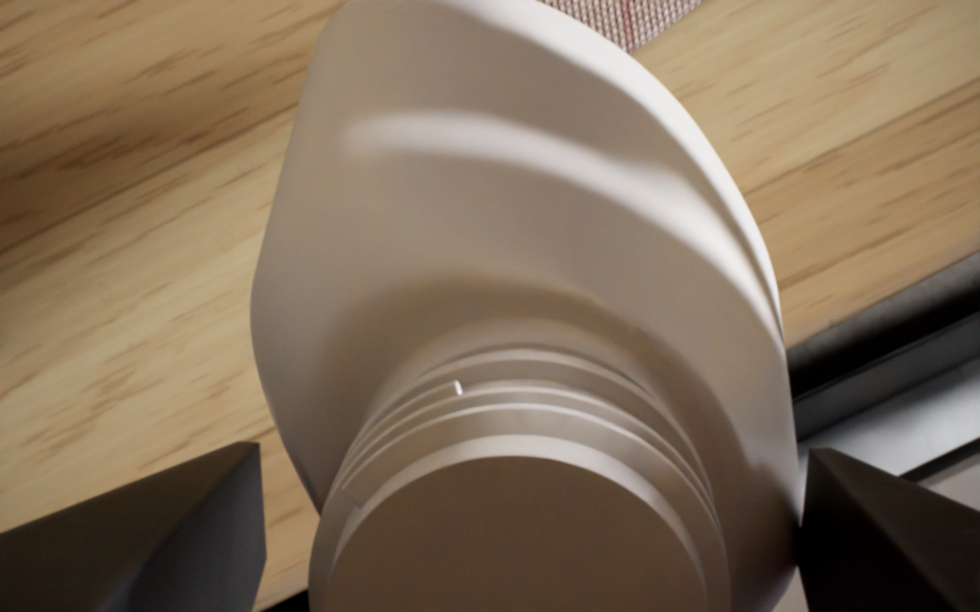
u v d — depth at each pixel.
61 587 0.110
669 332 0.136
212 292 0.311
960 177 0.312
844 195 0.312
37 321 0.310
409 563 0.113
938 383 1.010
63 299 0.311
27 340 0.310
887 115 0.313
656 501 0.113
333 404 0.136
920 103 0.313
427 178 0.145
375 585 0.114
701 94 0.313
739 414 0.138
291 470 0.309
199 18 0.314
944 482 0.335
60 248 0.311
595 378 0.123
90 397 0.309
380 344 0.134
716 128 0.313
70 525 0.121
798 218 0.312
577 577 0.113
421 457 0.114
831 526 0.136
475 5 0.213
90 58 0.313
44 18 0.314
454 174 0.147
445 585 0.113
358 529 0.113
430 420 0.117
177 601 0.123
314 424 0.136
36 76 0.313
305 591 1.151
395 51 0.185
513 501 0.112
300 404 0.137
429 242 0.136
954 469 0.336
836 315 0.312
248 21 0.314
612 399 0.123
